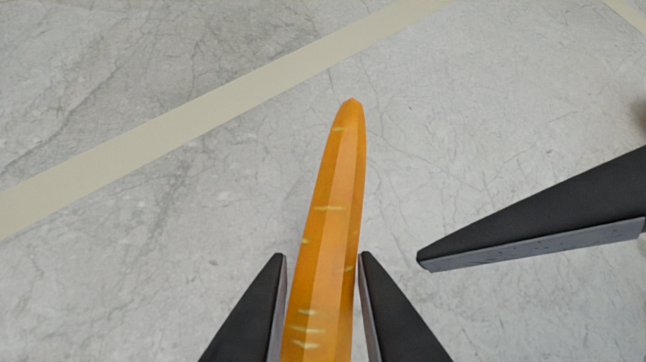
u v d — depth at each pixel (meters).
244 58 0.312
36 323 0.209
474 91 0.344
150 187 0.252
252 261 0.244
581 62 0.388
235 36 0.320
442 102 0.331
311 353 0.167
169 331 0.219
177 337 0.218
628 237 0.152
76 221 0.235
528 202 0.156
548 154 0.328
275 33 0.330
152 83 0.286
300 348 0.168
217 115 0.285
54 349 0.205
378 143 0.301
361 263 0.182
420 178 0.294
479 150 0.316
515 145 0.326
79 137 0.258
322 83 0.316
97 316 0.216
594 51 0.400
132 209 0.244
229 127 0.282
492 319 0.257
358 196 0.190
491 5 0.401
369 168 0.289
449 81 0.343
